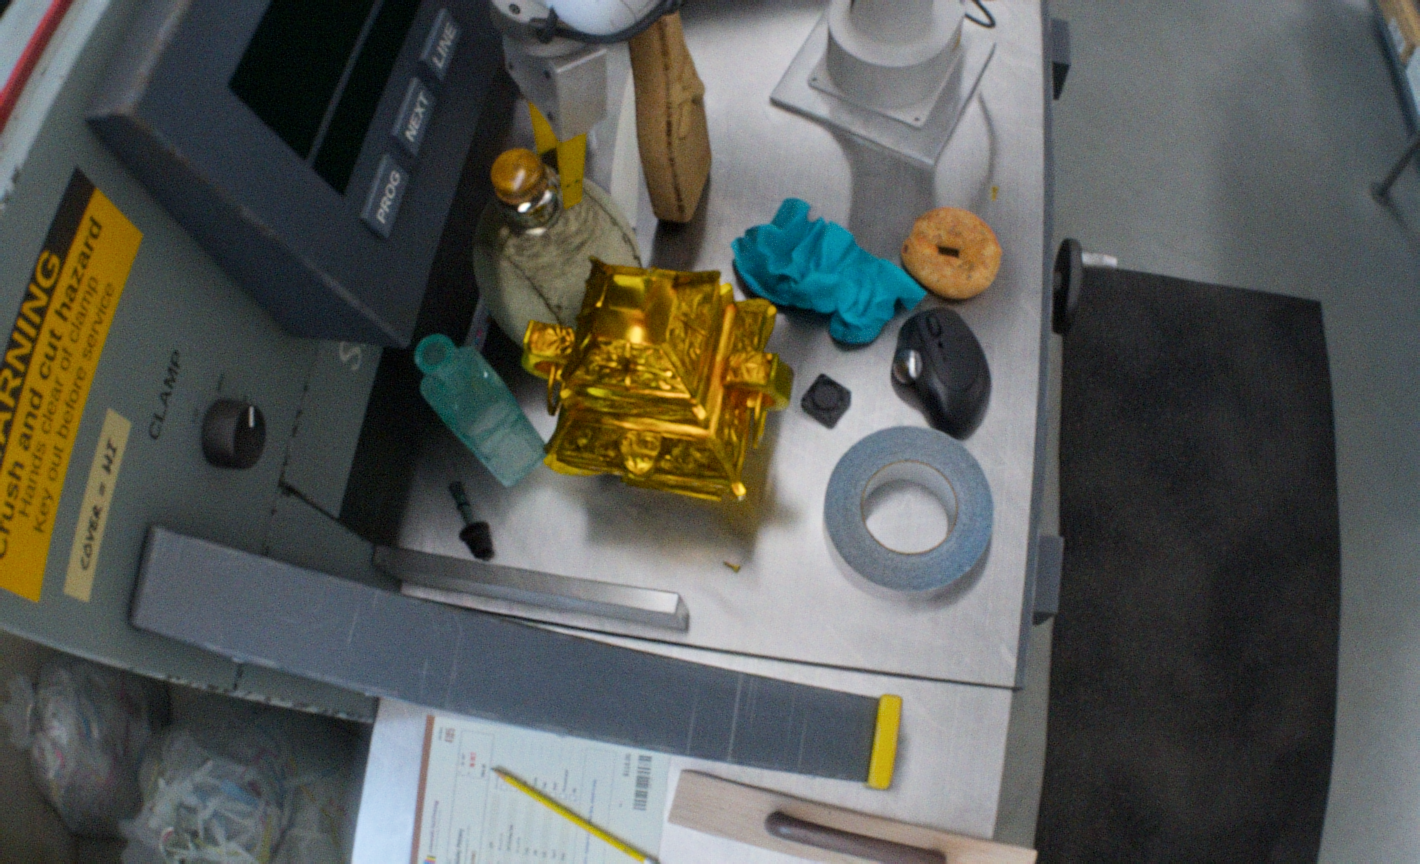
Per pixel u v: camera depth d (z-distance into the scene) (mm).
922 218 936
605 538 886
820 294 910
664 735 607
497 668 571
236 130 461
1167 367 1844
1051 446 1819
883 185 977
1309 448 1769
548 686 582
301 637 525
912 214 964
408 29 587
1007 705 815
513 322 833
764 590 862
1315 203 1942
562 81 610
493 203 796
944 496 857
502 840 808
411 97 596
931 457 835
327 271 546
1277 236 1922
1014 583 847
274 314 606
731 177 992
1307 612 1671
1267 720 1618
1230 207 1950
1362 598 1671
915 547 863
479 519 900
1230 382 1824
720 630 854
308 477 695
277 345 629
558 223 775
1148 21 2121
